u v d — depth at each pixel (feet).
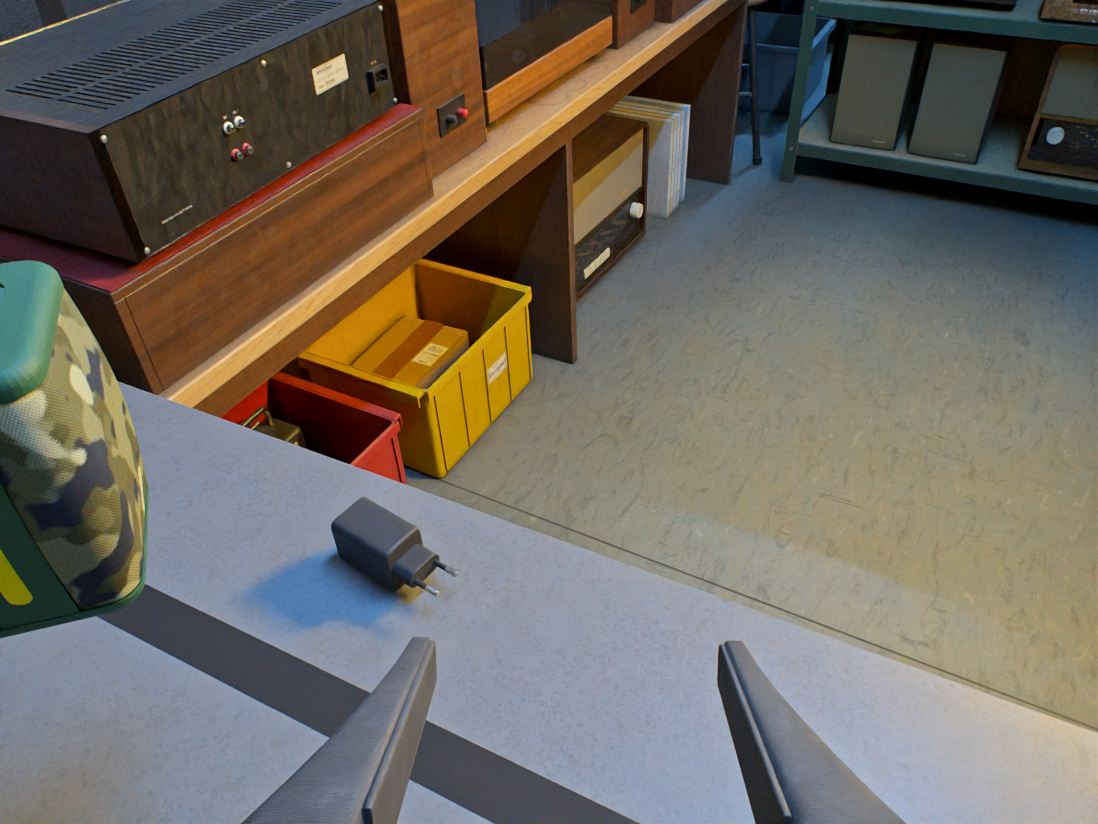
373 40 3.505
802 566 4.821
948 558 4.820
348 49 3.388
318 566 1.913
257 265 3.251
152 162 2.729
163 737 1.612
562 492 5.342
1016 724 1.559
